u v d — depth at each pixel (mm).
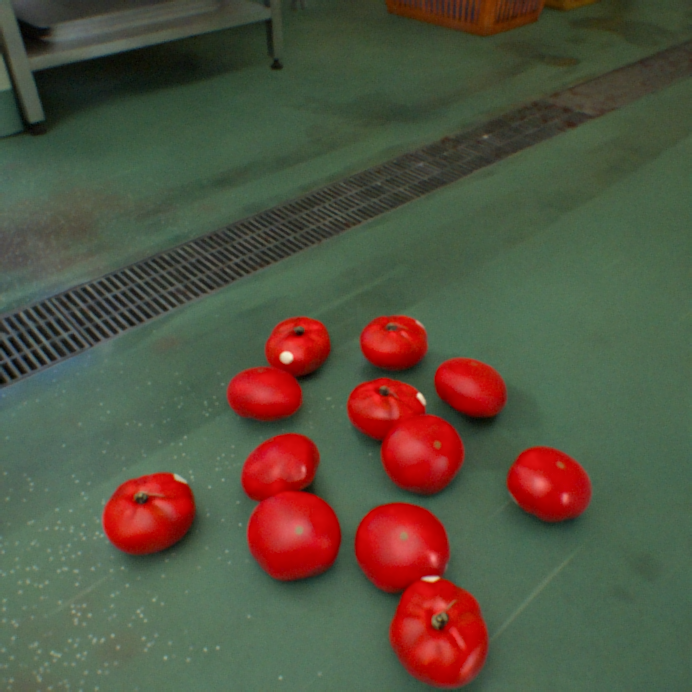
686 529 816
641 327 1126
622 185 1536
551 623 726
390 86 2084
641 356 1068
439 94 2022
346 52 2369
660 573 770
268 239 1372
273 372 942
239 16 2042
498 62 2258
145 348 1100
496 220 1417
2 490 876
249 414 923
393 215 1439
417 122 1850
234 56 2349
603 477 880
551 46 2394
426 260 1298
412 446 827
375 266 1284
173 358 1079
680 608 737
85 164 1663
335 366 1059
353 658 699
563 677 681
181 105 1977
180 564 787
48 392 1020
